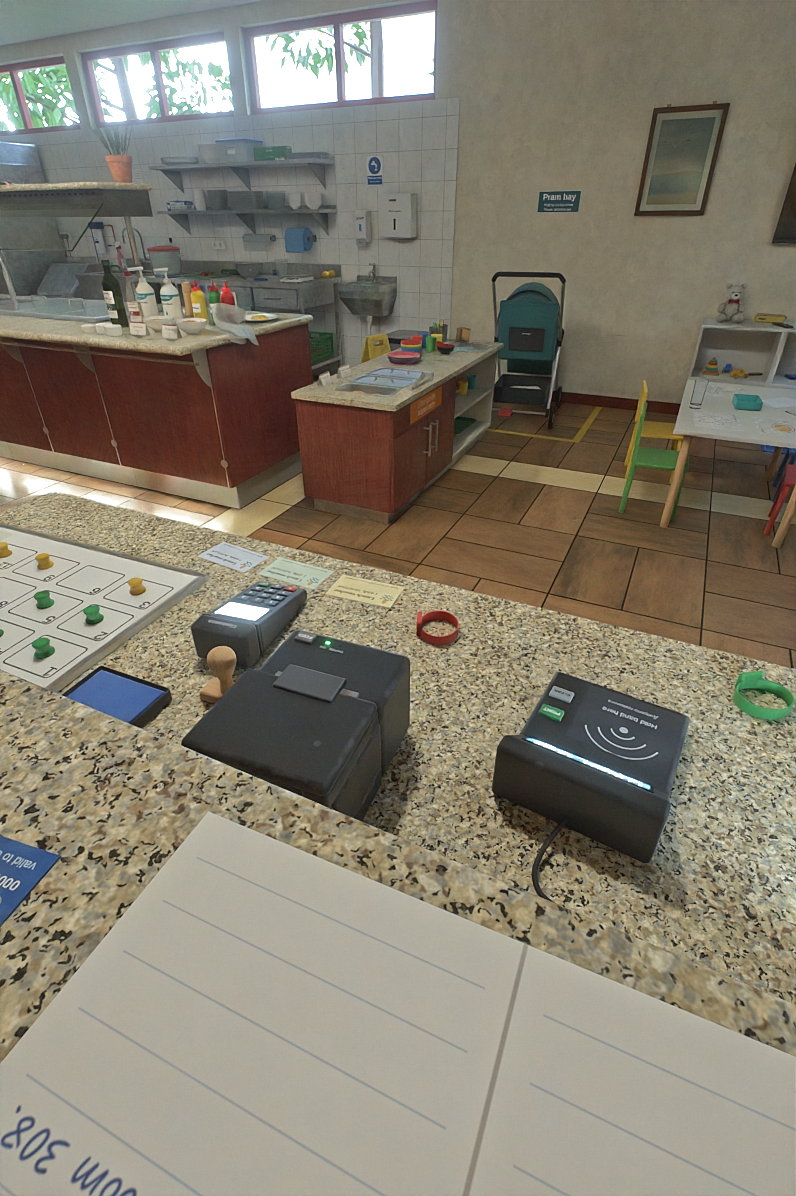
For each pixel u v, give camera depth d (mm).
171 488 3435
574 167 4261
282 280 4988
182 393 2932
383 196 4786
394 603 856
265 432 3257
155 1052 194
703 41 3667
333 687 524
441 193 4708
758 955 447
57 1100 184
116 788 299
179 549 998
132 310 2919
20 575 913
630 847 508
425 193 4758
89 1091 186
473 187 4598
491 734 639
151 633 797
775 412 2986
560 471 3741
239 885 243
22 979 224
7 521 1094
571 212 4401
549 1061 192
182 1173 170
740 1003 216
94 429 3349
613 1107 182
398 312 5337
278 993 209
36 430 3582
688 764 603
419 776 592
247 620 737
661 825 478
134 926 229
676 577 2644
